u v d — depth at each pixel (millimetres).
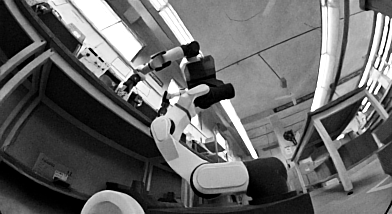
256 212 214
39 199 285
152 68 876
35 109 628
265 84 3921
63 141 785
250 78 3773
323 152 1265
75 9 1168
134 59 2177
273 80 3786
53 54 449
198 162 490
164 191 1561
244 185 360
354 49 2451
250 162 444
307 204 218
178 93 1400
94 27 1420
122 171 1192
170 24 2047
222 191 361
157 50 3005
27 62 473
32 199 229
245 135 4877
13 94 458
